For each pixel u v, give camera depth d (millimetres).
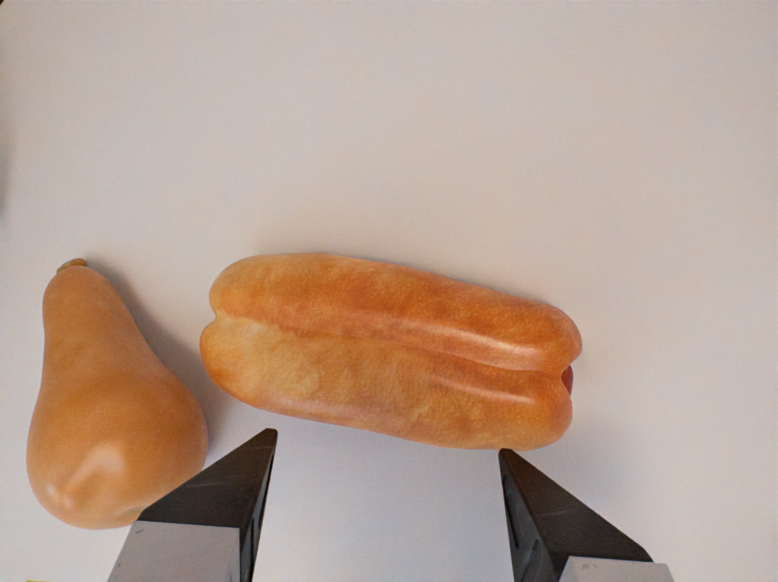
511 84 266
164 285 281
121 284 285
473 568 244
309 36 285
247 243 277
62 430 209
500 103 266
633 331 245
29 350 289
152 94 295
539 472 183
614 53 261
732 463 233
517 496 173
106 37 303
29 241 296
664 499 236
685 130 252
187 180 286
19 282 294
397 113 273
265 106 284
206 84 291
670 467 237
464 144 266
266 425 265
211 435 269
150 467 213
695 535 232
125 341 242
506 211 260
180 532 126
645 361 243
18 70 309
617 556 145
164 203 287
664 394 240
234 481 160
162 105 293
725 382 237
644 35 259
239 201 281
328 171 275
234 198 281
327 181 275
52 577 273
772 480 230
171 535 125
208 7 296
